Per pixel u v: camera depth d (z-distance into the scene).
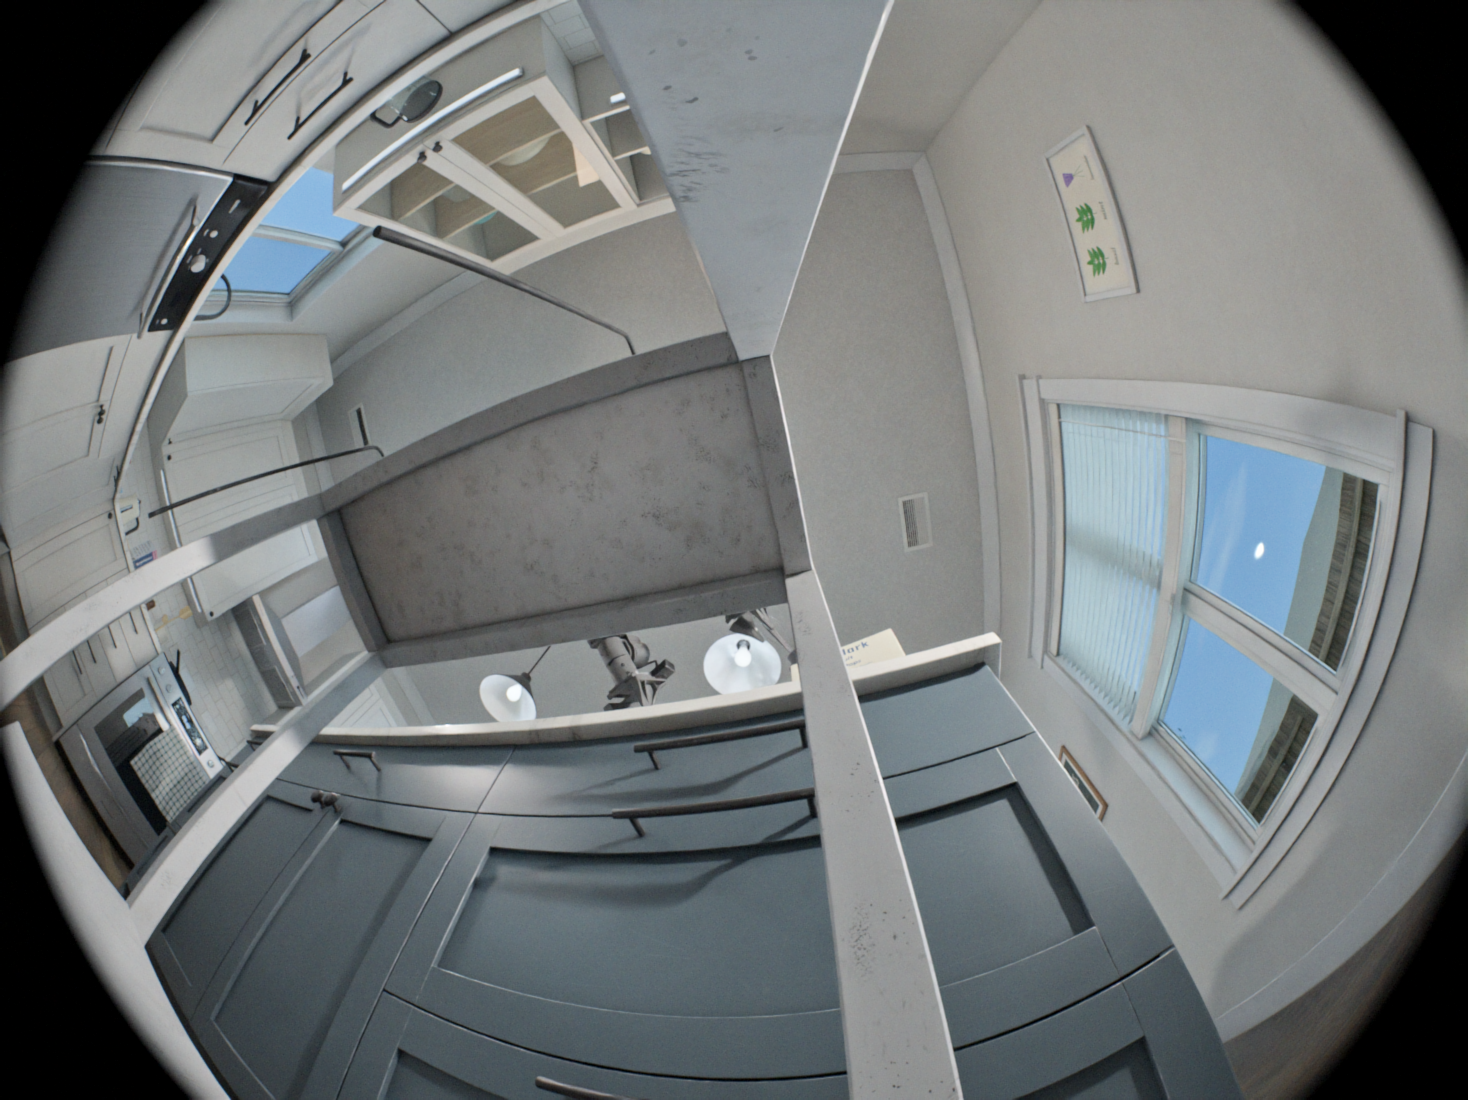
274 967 0.168
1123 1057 0.094
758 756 0.539
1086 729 1.814
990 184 1.471
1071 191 1.010
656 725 0.633
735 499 0.552
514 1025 0.216
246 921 0.205
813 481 2.646
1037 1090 0.106
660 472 0.541
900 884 0.162
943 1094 0.067
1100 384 1.316
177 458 1.022
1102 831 0.286
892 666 0.607
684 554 0.575
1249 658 0.833
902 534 2.736
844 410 2.506
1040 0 0.456
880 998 0.113
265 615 1.607
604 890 0.382
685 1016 0.242
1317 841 0.324
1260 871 0.514
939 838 0.365
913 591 2.868
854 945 0.139
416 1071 0.138
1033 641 2.332
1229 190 0.399
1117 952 0.176
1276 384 0.532
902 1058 0.086
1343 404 0.316
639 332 2.366
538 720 0.668
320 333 1.748
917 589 2.863
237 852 0.334
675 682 3.116
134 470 0.754
